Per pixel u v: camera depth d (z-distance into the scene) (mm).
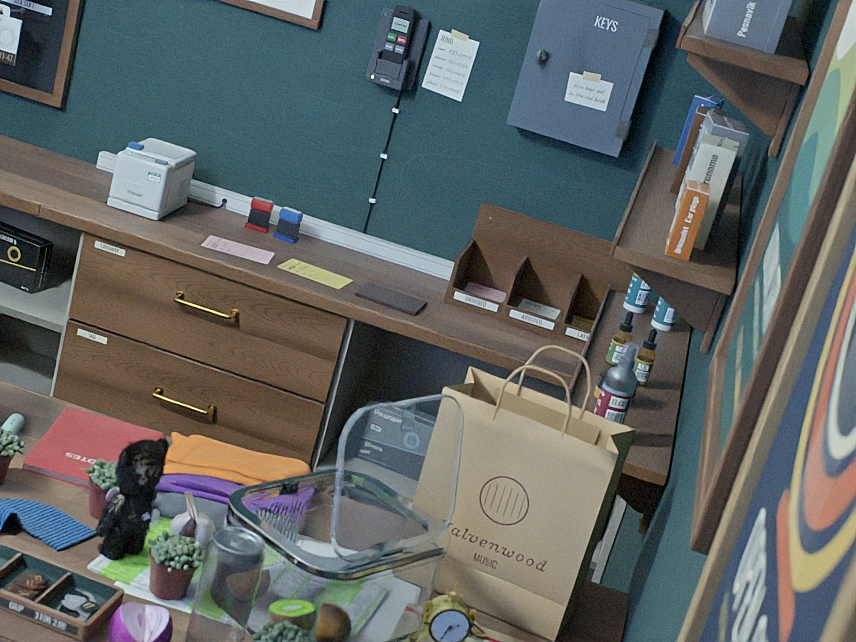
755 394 1254
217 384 3348
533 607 1999
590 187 3448
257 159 3603
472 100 3451
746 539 1049
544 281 3519
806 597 751
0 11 3480
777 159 2116
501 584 2009
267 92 3551
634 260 2109
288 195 3611
